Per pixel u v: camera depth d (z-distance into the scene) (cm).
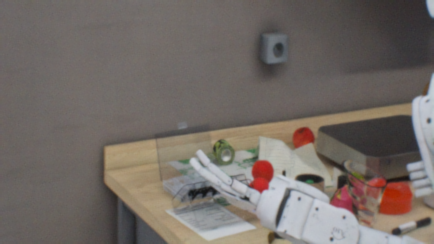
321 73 318.1
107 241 294.5
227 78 301.9
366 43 324.0
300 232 196.0
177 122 297.0
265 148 291.4
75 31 275.4
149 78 289.4
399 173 282.5
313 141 306.7
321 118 319.4
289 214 197.7
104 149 286.4
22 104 272.7
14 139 273.8
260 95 308.9
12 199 277.4
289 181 200.1
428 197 268.5
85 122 282.8
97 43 279.3
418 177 236.2
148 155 292.5
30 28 269.1
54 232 285.7
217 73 299.9
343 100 324.6
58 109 278.1
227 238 245.9
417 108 186.1
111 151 286.5
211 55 297.5
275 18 305.4
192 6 290.9
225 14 296.8
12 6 265.4
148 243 281.6
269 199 200.1
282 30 307.5
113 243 295.6
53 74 275.1
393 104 334.9
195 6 291.4
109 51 281.6
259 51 305.2
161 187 276.3
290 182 200.0
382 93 331.7
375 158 278.0
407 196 266.0
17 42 268.2
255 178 264.7
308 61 314.7
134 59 285.8
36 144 277.2
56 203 284.0
